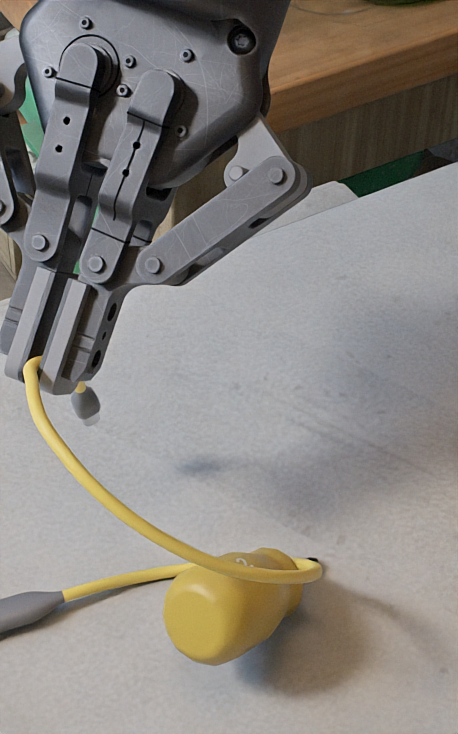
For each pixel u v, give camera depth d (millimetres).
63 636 524
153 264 461
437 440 596
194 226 458
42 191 471
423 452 591
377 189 943
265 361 624
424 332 640
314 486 576
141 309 645
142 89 454
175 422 598
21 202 479
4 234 1158
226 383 614
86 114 462
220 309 646
